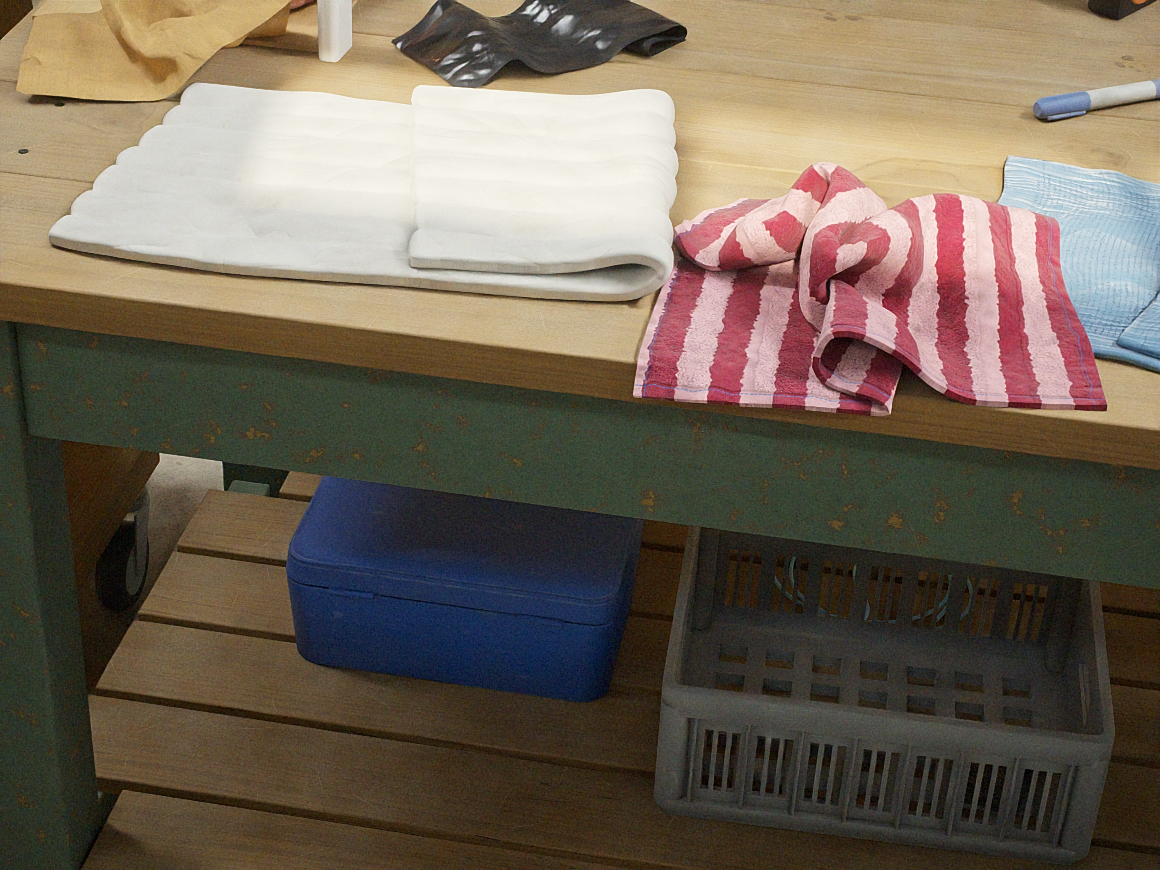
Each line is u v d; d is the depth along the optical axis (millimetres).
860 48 1751
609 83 1671
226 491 2173
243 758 1840
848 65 1721
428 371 1350
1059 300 1385
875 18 1807
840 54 1739
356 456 1462
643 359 1317
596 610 1856
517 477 1448
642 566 2097
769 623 1998
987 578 1937
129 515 2533
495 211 1430
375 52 1701
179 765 1829
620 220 1406
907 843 1784
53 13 1718
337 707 1901
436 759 1850
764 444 1400
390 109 1582
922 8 1831
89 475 2298
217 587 2039
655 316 1359
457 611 1880
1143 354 1344
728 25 1780
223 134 1534
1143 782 1866
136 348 1445
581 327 1352
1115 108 1673
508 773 1839
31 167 1505
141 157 1497
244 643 1971
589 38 1720
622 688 1951
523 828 1783
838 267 1323
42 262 1392
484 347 1333
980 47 1764
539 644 1886
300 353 1359
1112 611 2081
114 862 1730
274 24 1679
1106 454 1298
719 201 1509
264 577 2055
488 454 1442
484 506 1953
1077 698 1857
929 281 1379
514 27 1749
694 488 1428
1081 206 1518
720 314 1363
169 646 1962
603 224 1407
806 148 1588
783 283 1396
